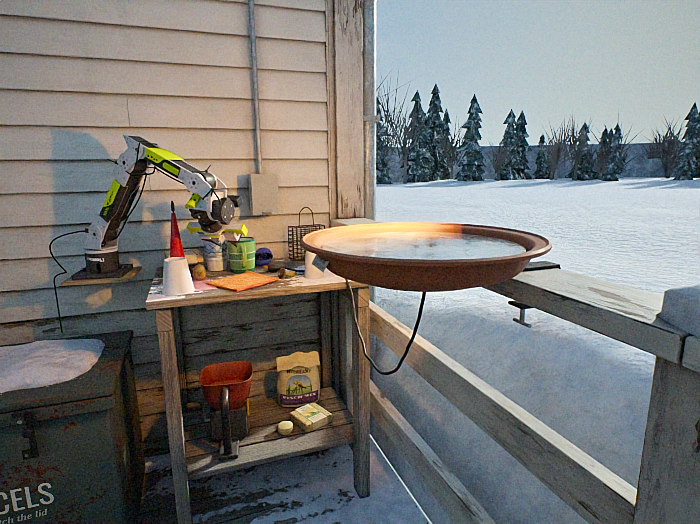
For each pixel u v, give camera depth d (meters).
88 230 1.348
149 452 1.683
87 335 1.437
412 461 1.315
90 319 1.528
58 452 1.087
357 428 1.456
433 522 1.371
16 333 1.458
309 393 1.671
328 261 0.663
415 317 1.958
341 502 1.479
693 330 0.497
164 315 1.163
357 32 1.622
